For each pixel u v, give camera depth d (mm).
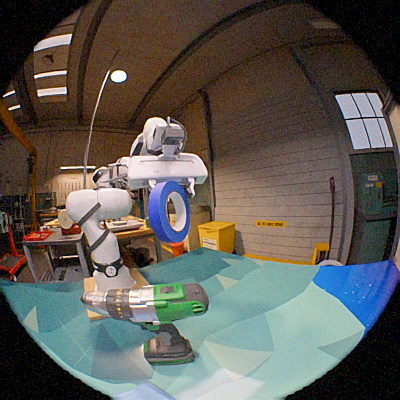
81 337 117
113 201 398
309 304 230
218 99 2629
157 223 222
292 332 161
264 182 1972
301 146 1479
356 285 157
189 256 791
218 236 1968
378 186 471
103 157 3671
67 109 2252
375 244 414
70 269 754
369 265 174
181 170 331
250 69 1913
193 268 637
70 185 2918
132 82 2363
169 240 240
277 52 1309
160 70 2189
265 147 1909
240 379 72
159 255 1197
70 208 304
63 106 2038
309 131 1382
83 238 1228
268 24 791
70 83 1463
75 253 1147
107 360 86
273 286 393
